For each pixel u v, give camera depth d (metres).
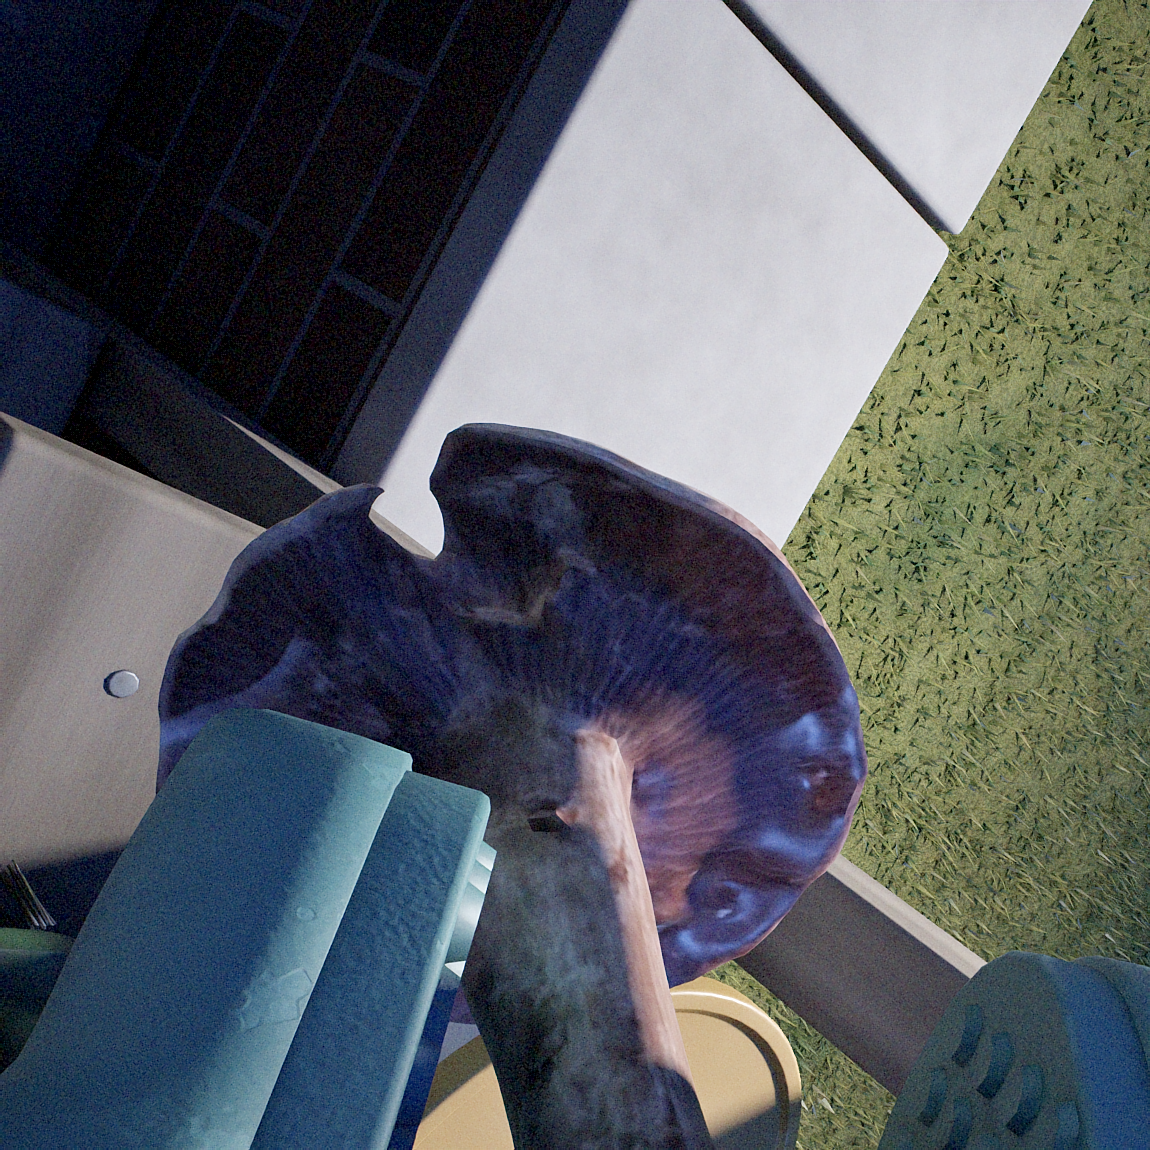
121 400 0.777
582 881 0.073
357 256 0.821
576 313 0.764
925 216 0.913
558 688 0.080
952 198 0.897
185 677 0.074
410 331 0.744
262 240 0.872
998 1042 0.066
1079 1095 0.058
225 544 0.340
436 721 0.080
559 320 0.760
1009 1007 0.067
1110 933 2.762
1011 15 0.857
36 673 0.326
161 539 0.330
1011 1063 0.065
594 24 0.710
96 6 0.942
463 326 0.728
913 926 0.492
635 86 0.724
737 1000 0.369
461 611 0.080
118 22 0.954
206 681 0.075
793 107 0.790
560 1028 0.070
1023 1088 0.061
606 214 0.748
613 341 0.788
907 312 0.919
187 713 0.076
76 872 0.356
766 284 0.836
